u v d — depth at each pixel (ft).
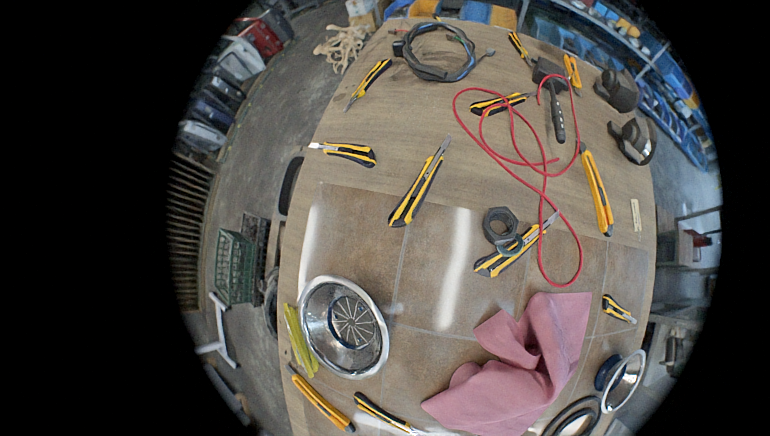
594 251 0.900
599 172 0.995
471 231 0.923
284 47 5.135
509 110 0.990
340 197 0.953
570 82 1.144
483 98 1.071
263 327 3.059
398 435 0.689
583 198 0.961
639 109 4.479
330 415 0.653
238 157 4.000
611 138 1.054
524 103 1.072
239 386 2.402
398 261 0.898
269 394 2.575
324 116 1.063
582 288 0.864
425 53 1.162
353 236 0.917
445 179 0.973
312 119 4.086
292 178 3.197
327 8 5.971
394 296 0.868
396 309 0.857
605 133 1.059
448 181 0.971
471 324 0.844
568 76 1.159
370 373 0.603
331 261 0.893
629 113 1.133
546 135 1.030
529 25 4.353
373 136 1.021
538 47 1.224
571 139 1.032
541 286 0.873
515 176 0.962
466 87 1.088
